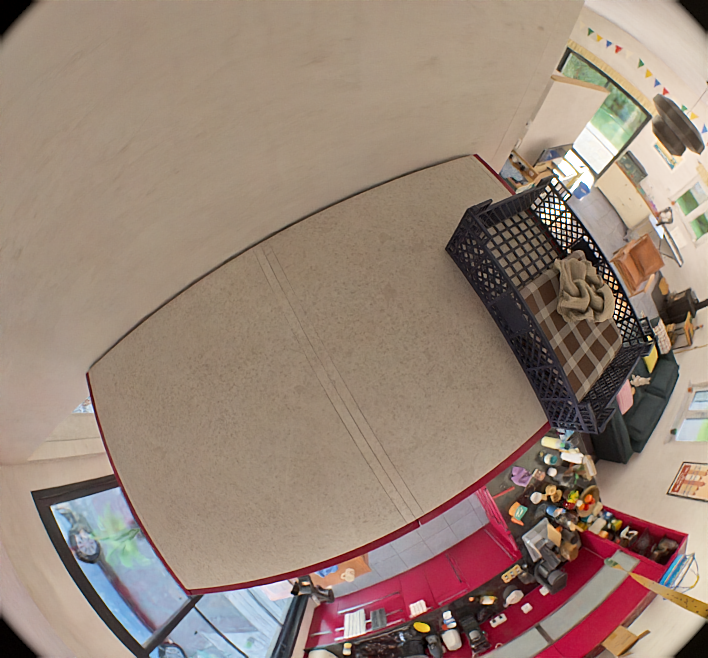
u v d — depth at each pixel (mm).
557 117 1832
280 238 508
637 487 1311
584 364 386
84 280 286
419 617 1260
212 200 355
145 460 402
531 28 193
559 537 1178
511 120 485
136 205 266
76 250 236
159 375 446
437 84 324
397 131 413
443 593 1463
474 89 355
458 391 430
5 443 281
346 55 227
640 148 2040
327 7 146
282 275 488
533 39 221
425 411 424
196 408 430
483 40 233
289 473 403
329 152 395
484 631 1019
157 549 346
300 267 490
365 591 1979
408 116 384
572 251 459
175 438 416
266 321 467
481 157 614
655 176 2058
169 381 443
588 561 1071
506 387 428
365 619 1463
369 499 390
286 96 257
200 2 81
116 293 367
